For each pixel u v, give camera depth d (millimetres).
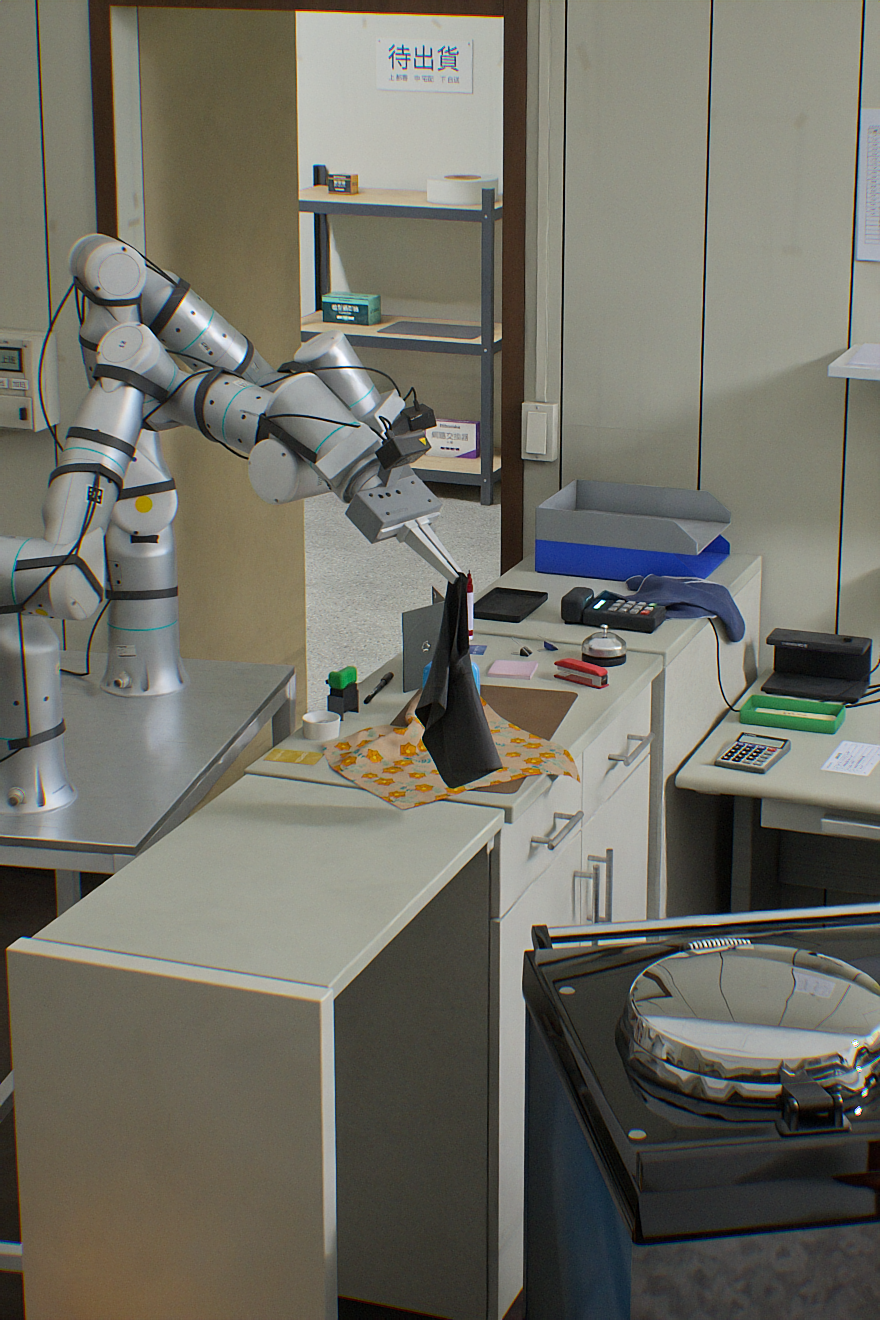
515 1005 3916
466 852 3595
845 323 4967
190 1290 3283
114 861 3741
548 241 5130
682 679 4617
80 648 5768
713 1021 3182
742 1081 3115
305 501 9476
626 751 4378
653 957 3537
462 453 9662
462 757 3621
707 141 4971
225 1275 3258
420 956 3866
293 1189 3186
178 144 5749
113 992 3204
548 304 5168
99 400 3897
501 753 3961
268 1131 3177
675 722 4599
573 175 5080
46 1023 3252
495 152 9566
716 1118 3083
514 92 5070
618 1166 3000
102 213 5456
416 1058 3916
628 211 5060
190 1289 3283
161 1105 3223
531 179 5112
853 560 5085
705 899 4953
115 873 3746
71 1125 3281
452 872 3546
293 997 3113
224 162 6001
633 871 4499
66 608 3747
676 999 3244
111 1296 3331
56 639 3852
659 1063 3172
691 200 5010
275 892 3431
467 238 9693
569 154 5071
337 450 3607
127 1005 3201
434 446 9688
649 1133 3045
